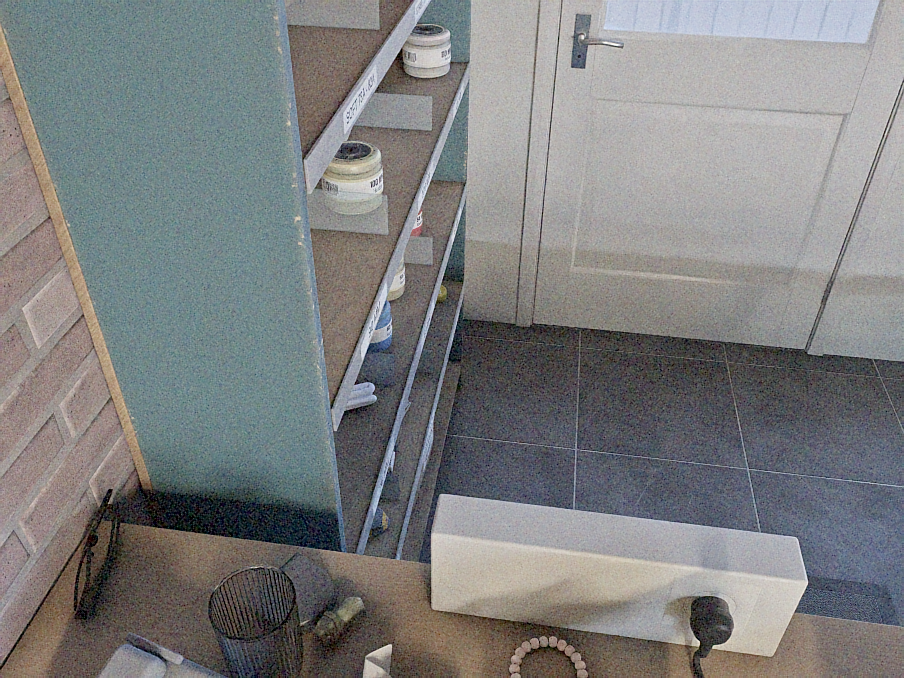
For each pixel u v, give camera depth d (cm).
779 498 223.2
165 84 70.0
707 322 274.5
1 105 73.1
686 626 80.9
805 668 81.3
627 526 79.1
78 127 74.0
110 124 73.3
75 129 74.2
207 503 106.1
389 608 86.4
